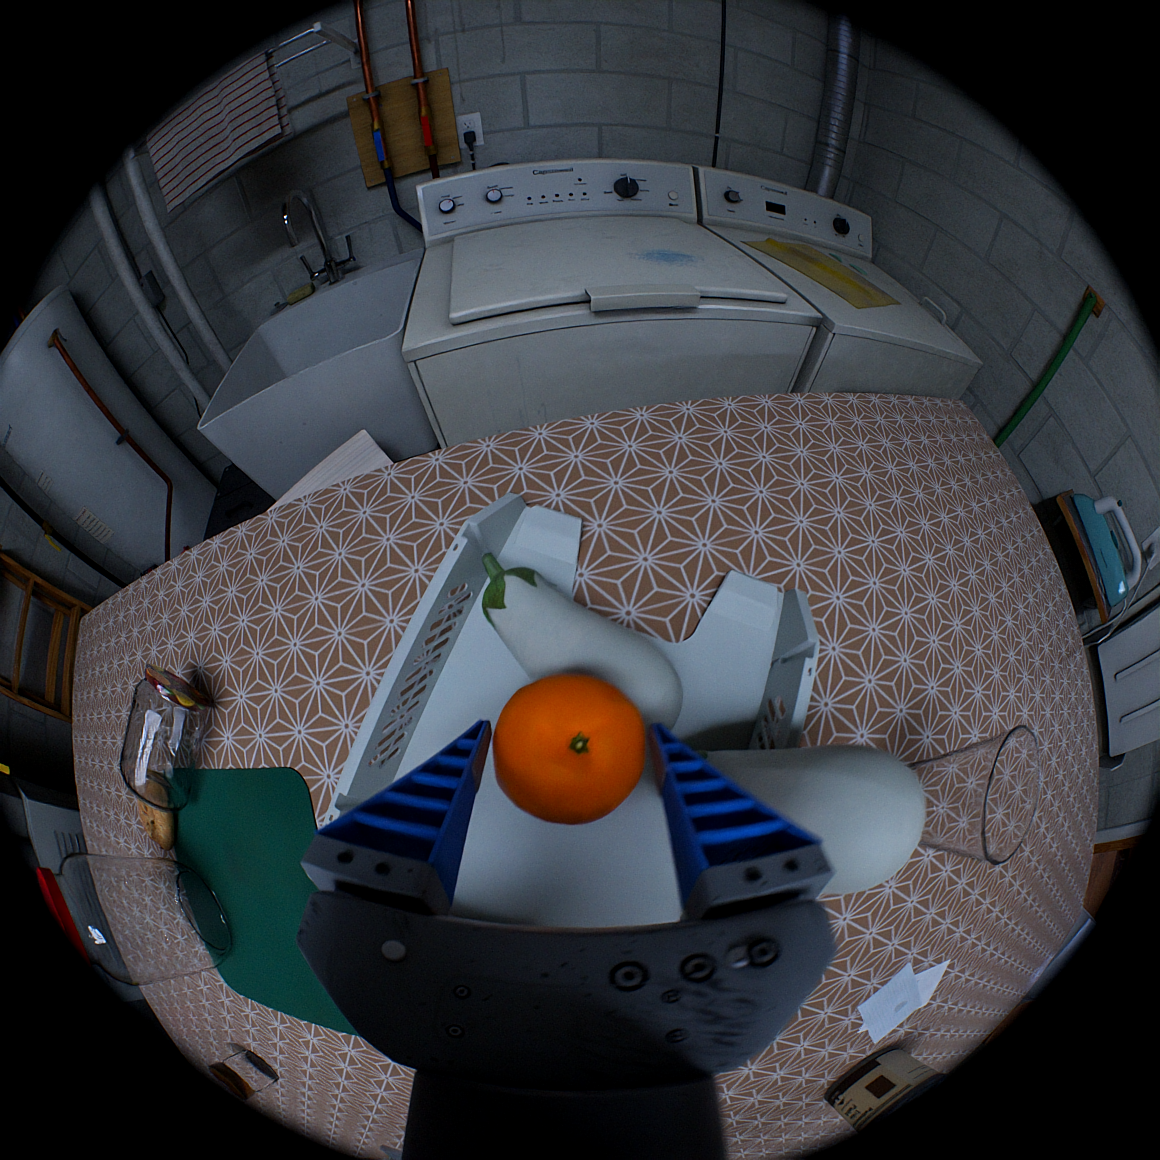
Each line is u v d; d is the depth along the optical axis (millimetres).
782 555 332
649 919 208
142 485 704
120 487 607
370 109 318
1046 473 449
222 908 175
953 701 260
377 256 791
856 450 390
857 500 358
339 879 71
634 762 153
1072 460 340
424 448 861
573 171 582
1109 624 250
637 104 475
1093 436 241
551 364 546
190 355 730
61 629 418
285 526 364
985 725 241
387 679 236
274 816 235
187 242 383
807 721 271
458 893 218
